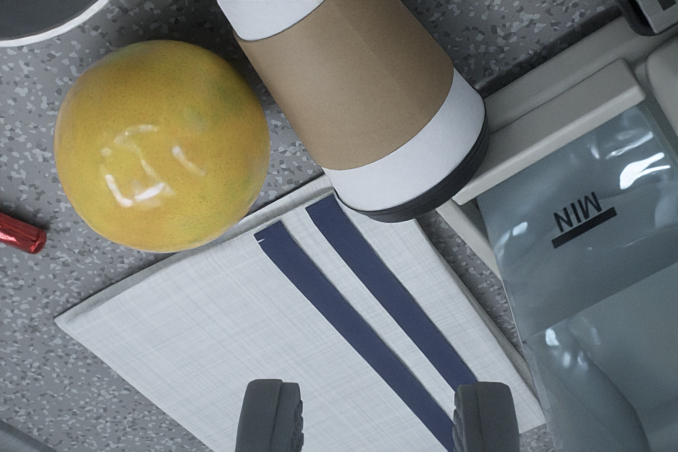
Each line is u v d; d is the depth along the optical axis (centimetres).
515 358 51.8
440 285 46.0
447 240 46.2
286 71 32.7
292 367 49.0
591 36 38.1
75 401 51.1
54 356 48.6
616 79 35.9
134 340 46.0
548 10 38.4
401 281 45.6
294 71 32.6
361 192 35.8
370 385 50.8
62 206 42.2
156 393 48.9
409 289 46.0
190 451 55.1
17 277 44.7
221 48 37.9
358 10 32.1
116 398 51.3
